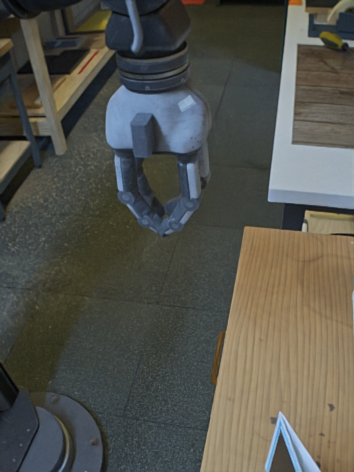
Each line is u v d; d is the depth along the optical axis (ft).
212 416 1.905
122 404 5.130
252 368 2.035
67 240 6.960
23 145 7.773
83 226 7.134
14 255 6.842
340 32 3.929
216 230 6.835
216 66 10.648
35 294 6.296
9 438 4.395
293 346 2.091
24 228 7.230
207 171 1.505
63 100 8.415
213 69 10.543
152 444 4.804
